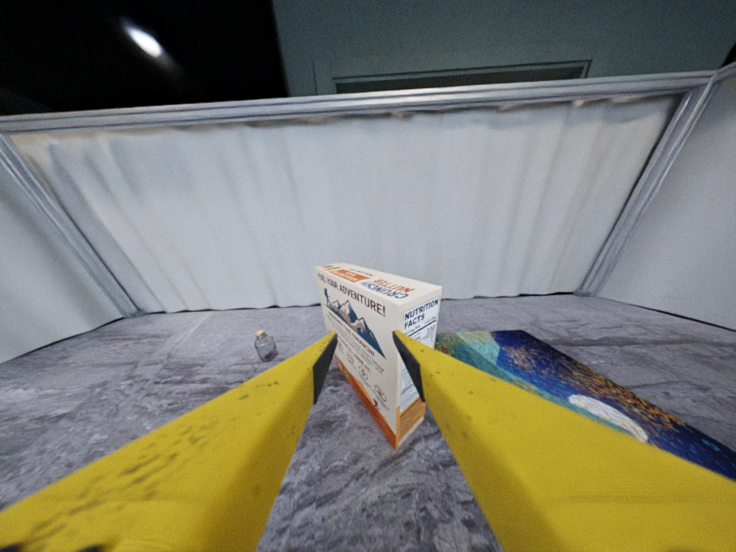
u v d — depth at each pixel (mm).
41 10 509
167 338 476
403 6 561
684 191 430
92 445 228
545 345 370
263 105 387
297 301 649
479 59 604
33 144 452
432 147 453
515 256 581
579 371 301
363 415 247
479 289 652
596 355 335
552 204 523
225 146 448
